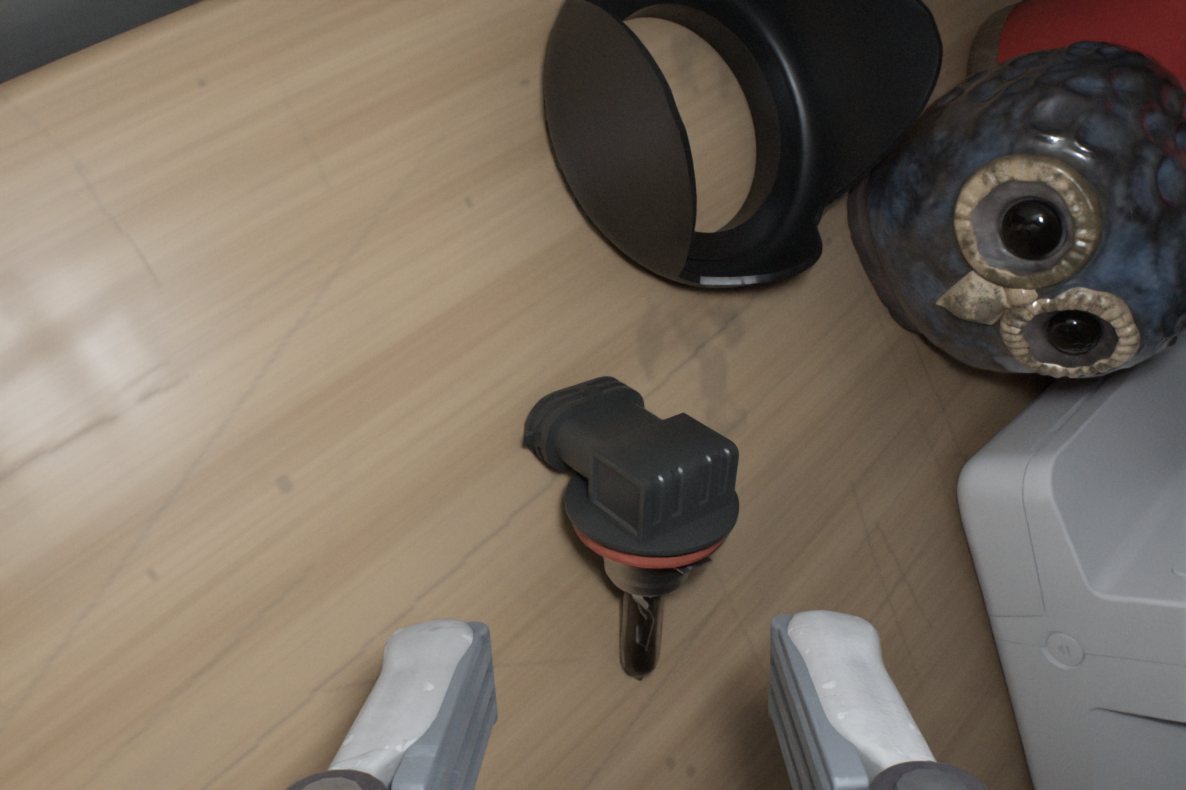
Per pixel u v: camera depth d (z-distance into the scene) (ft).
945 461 0.830
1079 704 0.800
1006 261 0.621
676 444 0.530
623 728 0.624
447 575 0.556
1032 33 0.801
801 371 0.727
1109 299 0.592
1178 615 0.690
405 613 0.540
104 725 0.446
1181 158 0.572
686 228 0.529
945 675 0.826
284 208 0.507
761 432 0.701
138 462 0.461
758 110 0.694
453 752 0.318
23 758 0.424
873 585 0.770
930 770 0.272
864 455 0.766
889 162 0.697
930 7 0.847
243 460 0.492
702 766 0.662
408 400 0.546
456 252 0.565
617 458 0.515
